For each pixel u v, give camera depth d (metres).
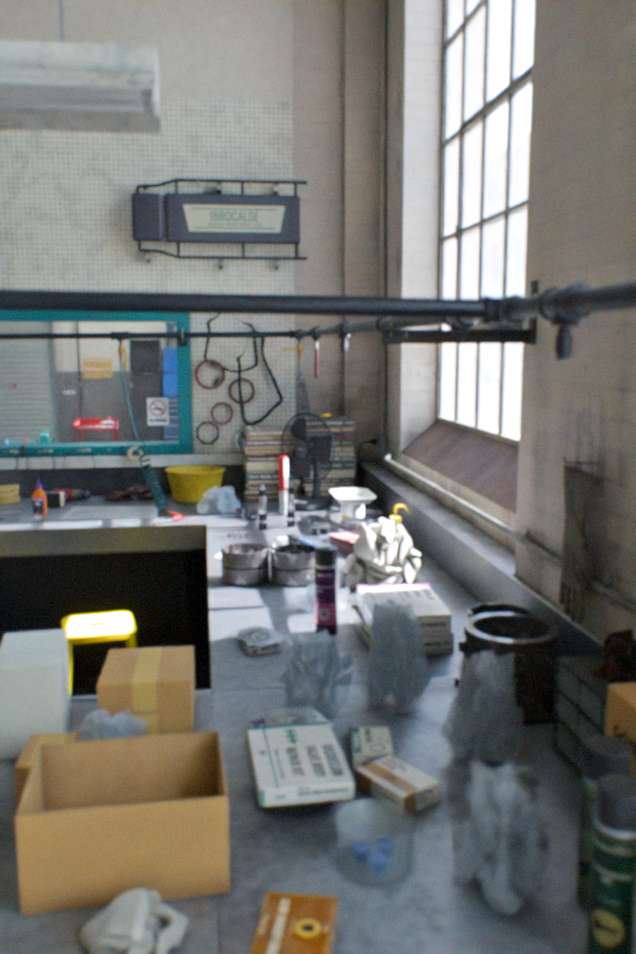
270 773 1.480
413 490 3.928
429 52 4.056
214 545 3.539
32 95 1.429
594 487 1.967
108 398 12.989
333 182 4.720
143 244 4.560
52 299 1.344
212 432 4.762
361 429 4.872
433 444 4.023
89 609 4.822
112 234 4.532
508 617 2.071
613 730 1.362
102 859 1.252
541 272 2.242
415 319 2.009
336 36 4.605
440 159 4.139
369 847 1.369
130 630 3.292
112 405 13.013
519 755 1.722
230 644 2.367
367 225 4.701
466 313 1.438
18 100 1.484
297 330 4.466
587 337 1.984
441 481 3.601
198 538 3.983
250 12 4.455
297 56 4.594
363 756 1.656
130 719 1.773
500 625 2.075
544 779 1.627
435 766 1.678
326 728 1.653
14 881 1.322
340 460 4.595
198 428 4.704
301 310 1.401
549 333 2.200
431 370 4.292
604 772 1.195
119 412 13.043
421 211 4.165
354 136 4.620
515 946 1.176
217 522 3.998
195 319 4.656
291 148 4.586
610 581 1.892
